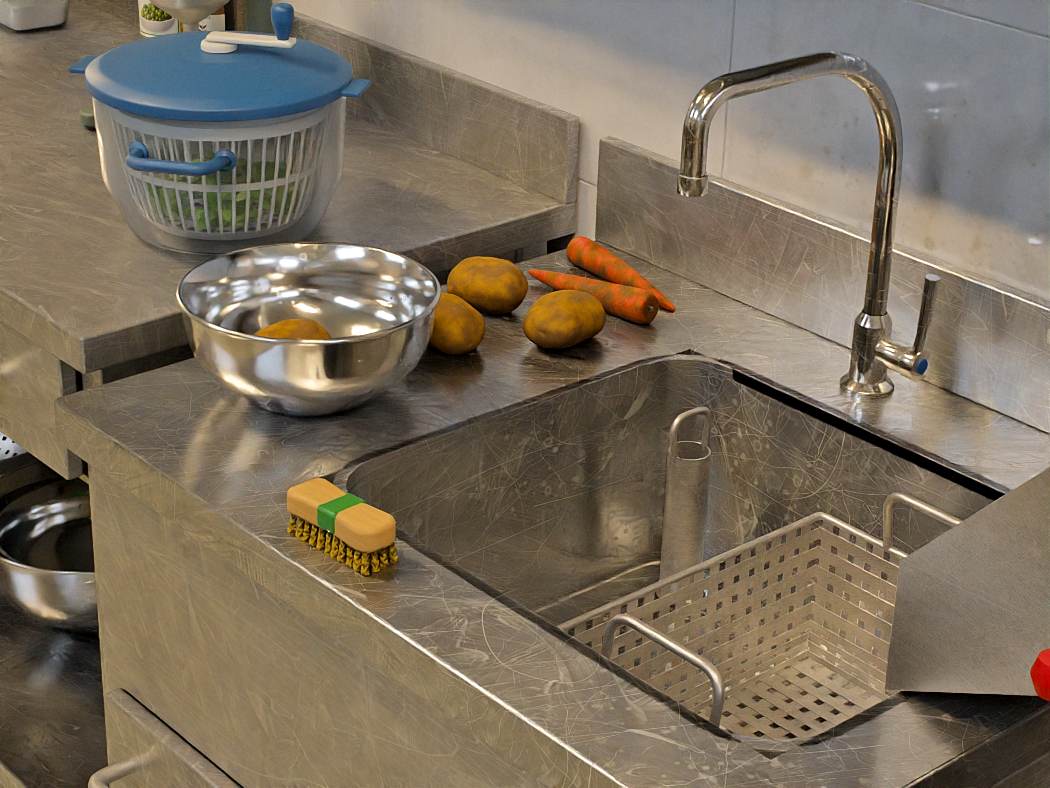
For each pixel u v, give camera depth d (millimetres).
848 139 2056
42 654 2748
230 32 2299
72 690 2674
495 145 2444
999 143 1918
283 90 2126
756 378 2034
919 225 2016
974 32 1907
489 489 1971
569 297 2075
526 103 2383
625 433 2073
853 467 1964
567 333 2051
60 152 2487
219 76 2136
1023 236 1925
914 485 1911
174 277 2146
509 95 2406
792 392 2007
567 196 2373
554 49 2353
